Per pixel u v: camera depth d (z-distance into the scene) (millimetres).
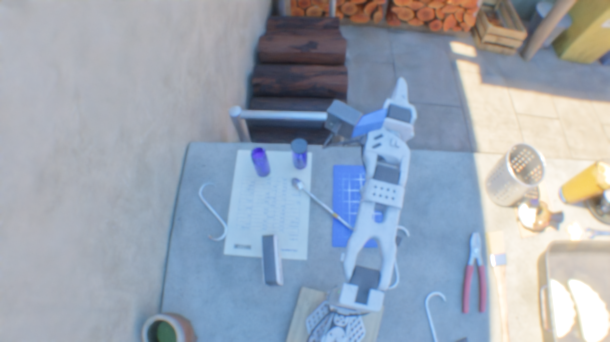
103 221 425
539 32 1737
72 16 314
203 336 567
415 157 720
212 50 890
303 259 632
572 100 1833
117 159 463
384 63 1943
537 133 1716
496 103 1809
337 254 634
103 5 370
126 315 465
